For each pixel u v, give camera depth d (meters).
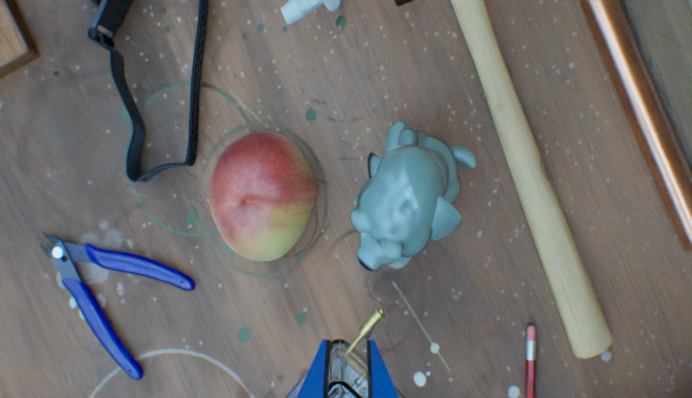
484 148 0.526
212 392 0.532
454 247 0.528
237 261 0.530
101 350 0.532
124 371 0.533
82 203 0.530
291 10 0.478
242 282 0.530
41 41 0.528
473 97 0.525
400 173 0.409
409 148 0.419
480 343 0.529
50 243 0.531
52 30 0.528
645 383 0.528
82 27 0.528
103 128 0.529
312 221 0.529
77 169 0.530
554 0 0.523
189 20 0.527
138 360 0.532
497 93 0.506
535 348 0.522
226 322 0.531
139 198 0.530
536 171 0.505
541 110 0.525
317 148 0.527
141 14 0.527
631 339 0.527
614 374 0.528
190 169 0.529
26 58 0.519
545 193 0.506
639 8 0.496
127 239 0.531
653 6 0.476
